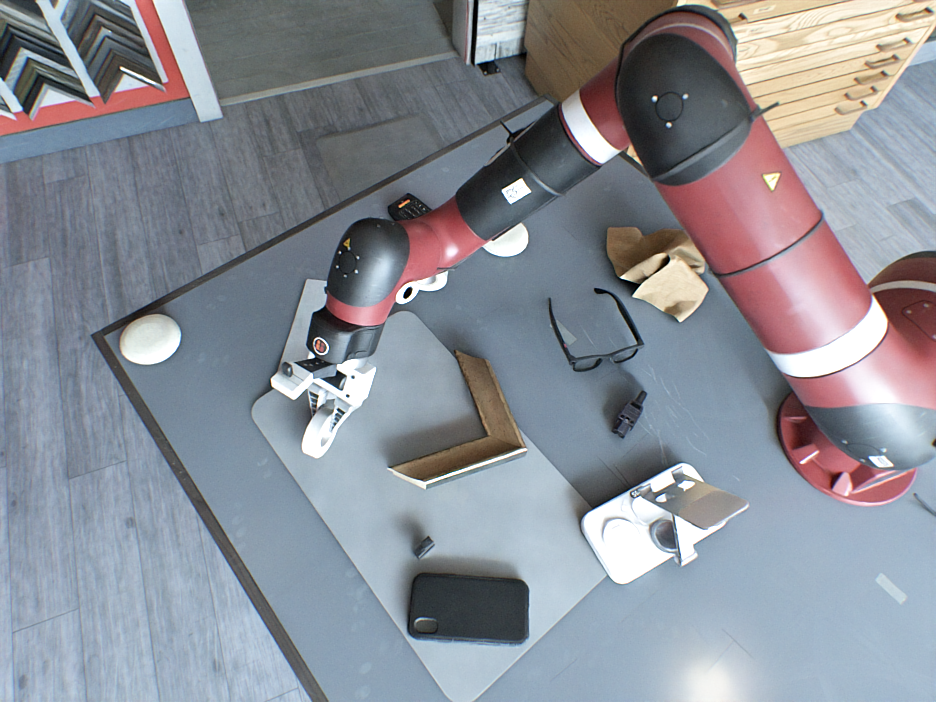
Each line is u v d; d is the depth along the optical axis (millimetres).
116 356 1011
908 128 2705
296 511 895
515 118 1347
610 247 1149
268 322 1056
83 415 1871
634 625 836
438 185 1236
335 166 2431
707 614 846
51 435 1834
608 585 860
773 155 528
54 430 1843
